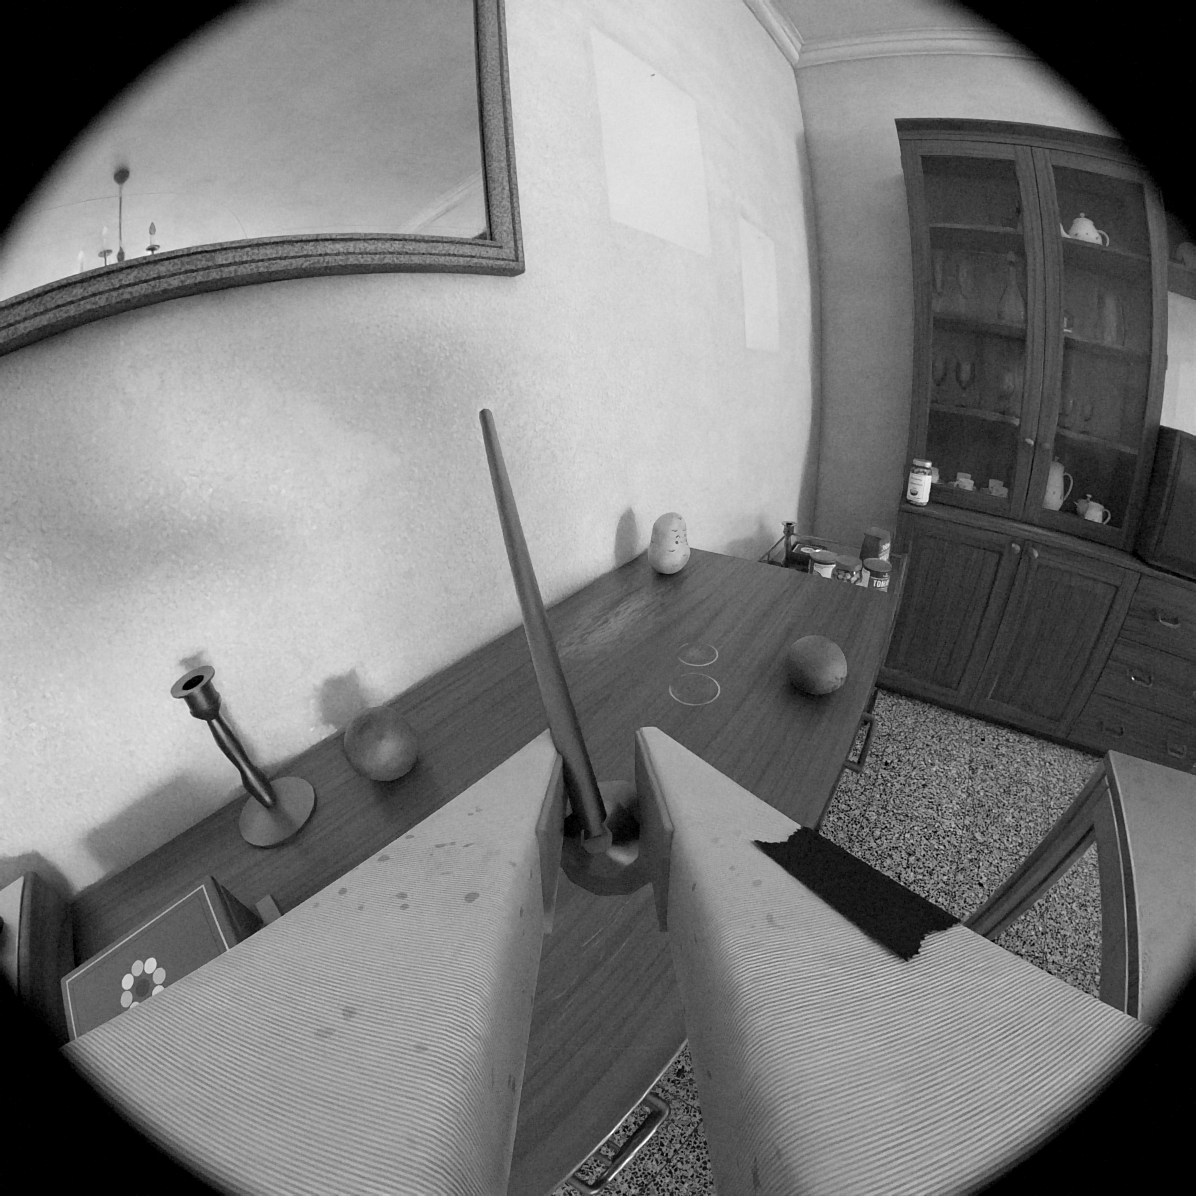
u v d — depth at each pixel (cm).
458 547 53.4
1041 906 68.8
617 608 65.6
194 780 32.3
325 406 36.3
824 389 164.4
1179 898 11.4
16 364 12.5
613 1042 18.6
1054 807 93.1
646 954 23.8
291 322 30.8
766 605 62.7
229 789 35.5
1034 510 104.6
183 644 30.4
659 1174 41.1
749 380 106.4
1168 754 74.9
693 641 56.3
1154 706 78.4
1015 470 104.8
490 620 60.3
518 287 48.6
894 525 168.7
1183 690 68.8
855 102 90.2
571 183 48.3
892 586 111.3
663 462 83.8
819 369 158.2
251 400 30.5
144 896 22.9
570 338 57.8
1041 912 67.4
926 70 64.1
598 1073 16.9
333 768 39.9
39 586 18.6
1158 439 64.7
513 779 6.8
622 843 7.4
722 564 76.5
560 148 44.4
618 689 49.2
